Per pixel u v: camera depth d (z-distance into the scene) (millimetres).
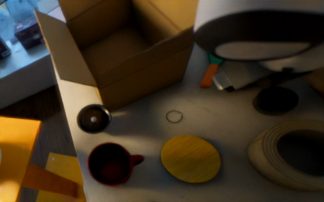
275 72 286
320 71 327
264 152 305
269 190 318
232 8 182
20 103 1913
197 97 424
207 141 382
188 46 354
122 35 581
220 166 357
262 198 317
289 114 347
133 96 455
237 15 180
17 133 605
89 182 444
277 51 194
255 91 383
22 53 1552
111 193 415
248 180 333
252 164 337
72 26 545
